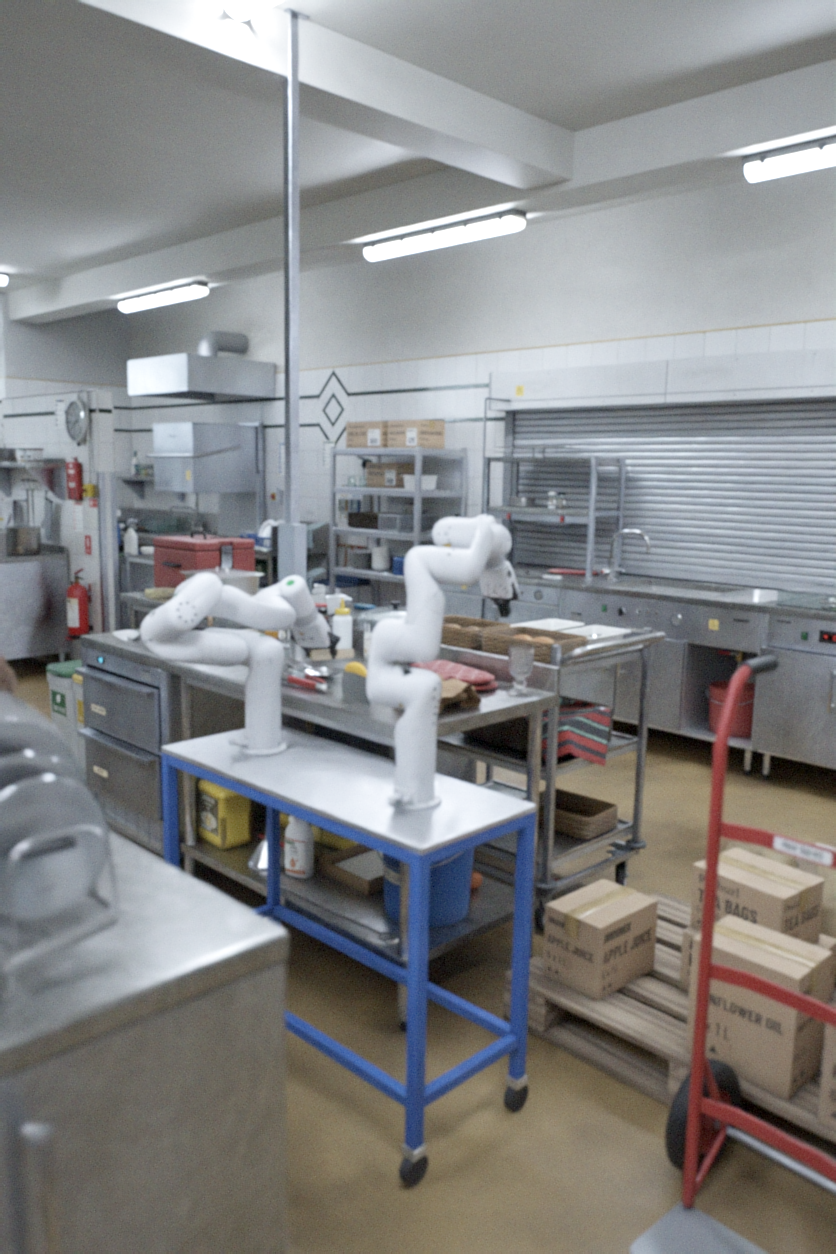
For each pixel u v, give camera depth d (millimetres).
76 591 6902
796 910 2494
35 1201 1144
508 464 6828
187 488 8525
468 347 7067
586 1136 2291
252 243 6673
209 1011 1288
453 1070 2199
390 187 5685
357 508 7906
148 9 3185
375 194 5779
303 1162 2190
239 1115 1347
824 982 2271
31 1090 1122
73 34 3266
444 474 7354
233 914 1411
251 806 3691
